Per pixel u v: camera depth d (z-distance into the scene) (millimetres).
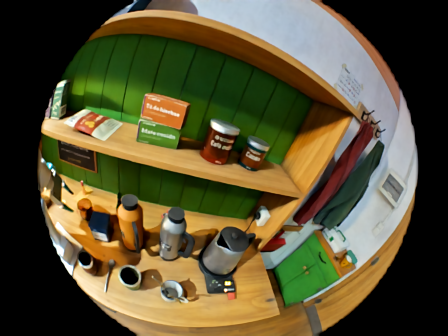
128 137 436
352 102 626
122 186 671
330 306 857
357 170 820
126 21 194
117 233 525
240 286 539
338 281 971
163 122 425
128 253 480
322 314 866
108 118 452
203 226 765
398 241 499
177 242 474
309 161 566
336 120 464
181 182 711
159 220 687
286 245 1274
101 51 339
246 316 418
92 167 578
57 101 274
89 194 593
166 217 456
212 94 533
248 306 461
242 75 508
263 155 535
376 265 652
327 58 500
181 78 482
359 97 614
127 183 667
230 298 460
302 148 619
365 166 764
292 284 1192
